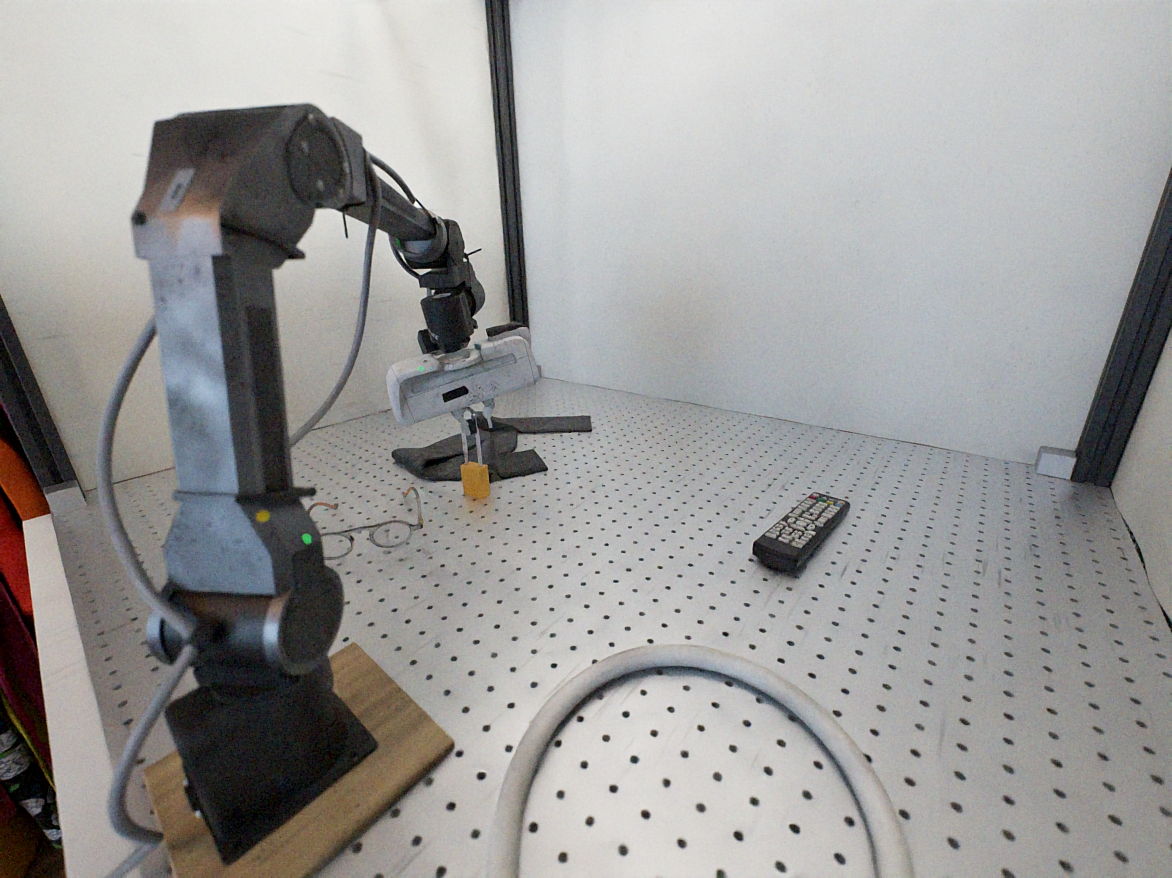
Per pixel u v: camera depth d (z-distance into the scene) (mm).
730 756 333
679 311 1087
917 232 773
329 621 302
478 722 364
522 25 1141
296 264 949
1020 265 704
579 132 1124
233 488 258
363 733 344
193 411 254
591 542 591
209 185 244
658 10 933
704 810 305
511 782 304
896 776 316
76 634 469
